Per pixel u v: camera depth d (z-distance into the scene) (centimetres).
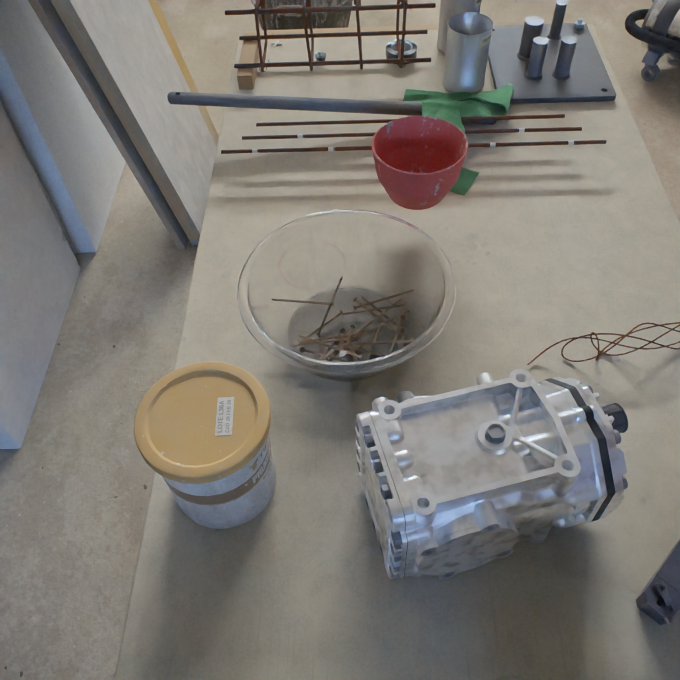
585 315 87.3
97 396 167.0
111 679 127.3
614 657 62.4
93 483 152.5
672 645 62.8
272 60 128.4
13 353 156.3
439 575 64.1
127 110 161.4
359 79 123.1
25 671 128.8
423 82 121.7
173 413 64.6
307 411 80.2
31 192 166.0
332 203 102.7
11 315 155.7
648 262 92.5
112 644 131.1
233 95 111.6
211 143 213.3
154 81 176.9
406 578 67.7
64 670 128.6
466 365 83.3
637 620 64.3
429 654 63.2
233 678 62.7
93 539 144.4
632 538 69.2
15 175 158.4
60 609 135.7
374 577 67.8
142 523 146.1
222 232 99.8
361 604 66.3
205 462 61.2
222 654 64.0
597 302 88.5
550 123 112.6
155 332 178.8
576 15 270.2
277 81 123.9
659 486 72.5
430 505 56.4
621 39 257.8
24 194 162.5
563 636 63.7
